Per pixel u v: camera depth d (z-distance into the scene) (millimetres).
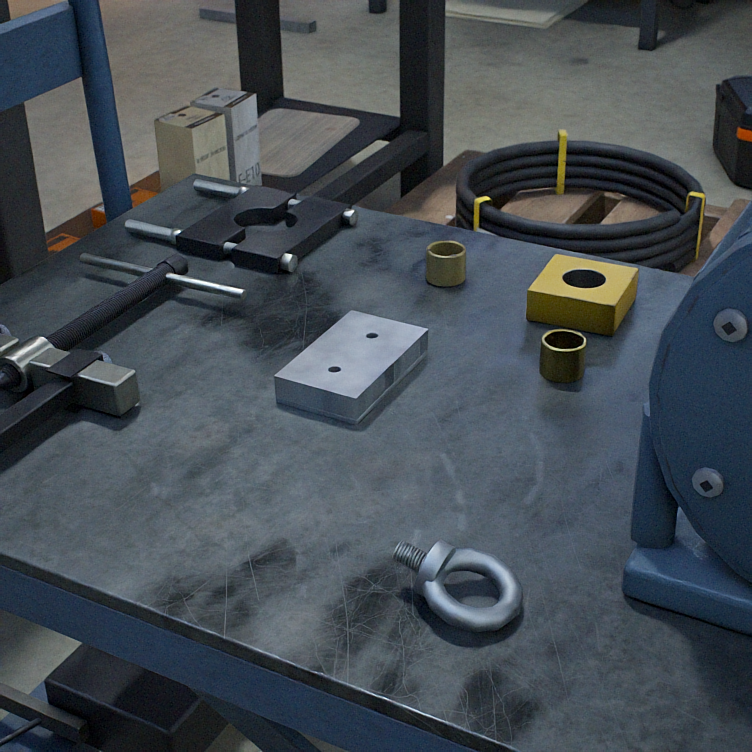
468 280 975
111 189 1144
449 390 839
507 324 915
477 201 1959
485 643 634
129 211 1094
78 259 1015
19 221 1470
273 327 915
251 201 1074
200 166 1985
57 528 717
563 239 1902
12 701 1142
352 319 882
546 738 580
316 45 3557
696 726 585
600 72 3323
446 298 950
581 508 727
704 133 2932
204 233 1020
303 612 655
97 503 737
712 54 3446
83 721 1118
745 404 579
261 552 697
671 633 638
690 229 1975
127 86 3269
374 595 665
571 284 938
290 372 822
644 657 624
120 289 969
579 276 936
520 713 593
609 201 2308
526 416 811
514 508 728
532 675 614
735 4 3875
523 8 3822
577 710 594
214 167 2014
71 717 1122
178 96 3197
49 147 2903
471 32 3648
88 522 721
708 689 605
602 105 3103
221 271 993
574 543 700
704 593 634
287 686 632
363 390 802
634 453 774
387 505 732
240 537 708
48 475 761
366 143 2327
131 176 2748
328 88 3236
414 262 1003
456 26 3702
